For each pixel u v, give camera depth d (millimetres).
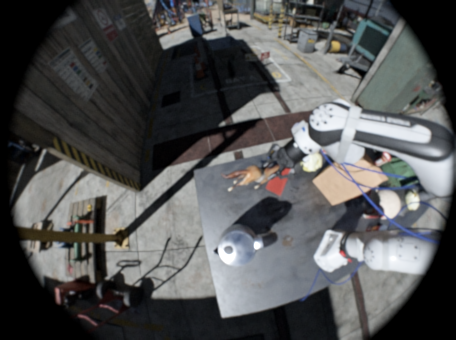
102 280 1000
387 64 1140
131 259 1271
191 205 1541
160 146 1946
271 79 2453
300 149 378
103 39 1061
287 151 407
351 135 179
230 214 662
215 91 2386
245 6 5602
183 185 1656
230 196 701
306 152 384
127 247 1326
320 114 229
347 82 2389
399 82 1073
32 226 1277
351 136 180
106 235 1140
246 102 2187
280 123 1940
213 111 2154
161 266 1241
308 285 466
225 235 411
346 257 399
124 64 1562
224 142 1870
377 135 143
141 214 1523
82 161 843
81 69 815
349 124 180
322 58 2916
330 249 473
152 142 2002
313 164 683
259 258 557
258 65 2738
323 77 2462
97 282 1098
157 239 1382
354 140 182
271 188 687
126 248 1321
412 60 781
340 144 214
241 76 2557
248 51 3141
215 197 705
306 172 717
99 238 1033
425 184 104
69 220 1337
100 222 1476
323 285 453
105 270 1186
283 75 2508
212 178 752
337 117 201
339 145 222
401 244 186
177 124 2107
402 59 901
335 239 486
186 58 3269
